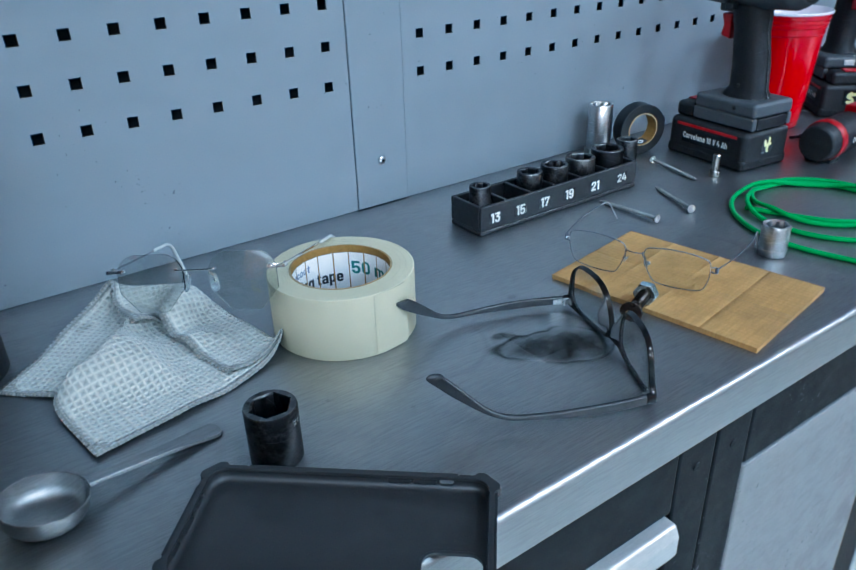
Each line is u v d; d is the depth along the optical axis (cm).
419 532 38.5
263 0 66.4
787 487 64.3
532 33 85.6
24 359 56.0
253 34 67.0
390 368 53.2
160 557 38.5
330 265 60.8
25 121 58.9
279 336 55.0
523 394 49.9
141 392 51.1
